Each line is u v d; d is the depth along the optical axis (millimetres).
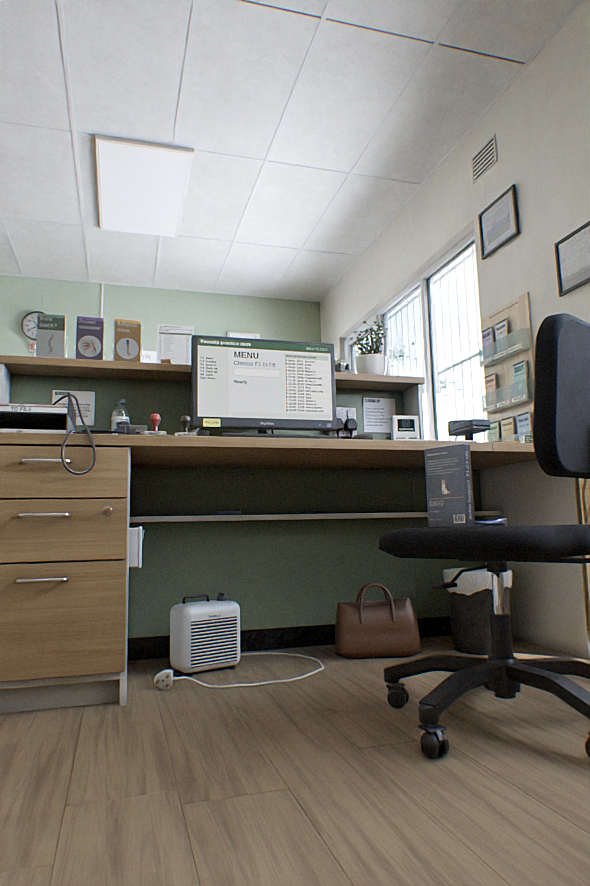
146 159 3951
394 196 4525
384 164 4122
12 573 1612
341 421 2519
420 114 3624
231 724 1480
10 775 1193
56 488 1672
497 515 2613
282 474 2493
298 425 2252
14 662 1583
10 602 1600
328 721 1488
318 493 2525
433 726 1256
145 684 1883
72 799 1080
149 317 6064
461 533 1331
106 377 2339
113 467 1722
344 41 3062
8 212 4626
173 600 2304
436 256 4234
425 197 4333
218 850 899
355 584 2513
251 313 6371
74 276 5814
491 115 3565
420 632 2569
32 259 5431
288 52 3125
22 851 905
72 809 1041
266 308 6425
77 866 862
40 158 3965
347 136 3815
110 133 3733
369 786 1109
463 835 926
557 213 3006
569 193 2926
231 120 3640
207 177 4227
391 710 1563
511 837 916
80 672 1623
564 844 892
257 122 3663
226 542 2390
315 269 5782
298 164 4100
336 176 4249
